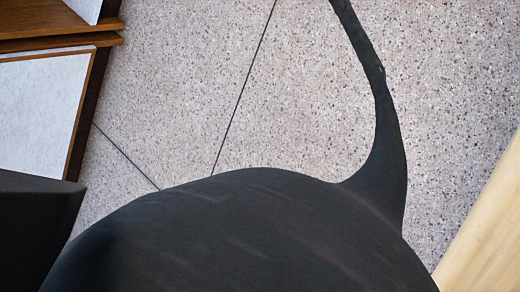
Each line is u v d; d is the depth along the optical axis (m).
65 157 1.889
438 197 1.287
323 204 0.122
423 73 1.270
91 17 1.727
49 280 0.116
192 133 1.703
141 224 0.116
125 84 1.849
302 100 1.465
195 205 0.118
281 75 1.493
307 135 1.471
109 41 1.791
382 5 1.304
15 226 0.083
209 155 1.675
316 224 0.116
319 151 1.457
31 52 1.618
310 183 0.128
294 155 1.503
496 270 0.292
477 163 1.223
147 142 1.823
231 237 0.110
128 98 1.849
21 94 1.656
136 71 1.810
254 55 1.534
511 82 1.157
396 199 0.150
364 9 1.332
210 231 0.111
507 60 1.156
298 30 1.445
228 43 1.580
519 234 0.283
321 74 1.424
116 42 1.811
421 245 1.326
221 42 1.594
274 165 1.544
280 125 1.516
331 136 1.431
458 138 1.242
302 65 1.452
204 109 1.663
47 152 1.830
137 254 0.109
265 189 0.123
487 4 1.163
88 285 0.108
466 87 1.216
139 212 0.121
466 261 0.302
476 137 1.218
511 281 0.288
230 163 1.633
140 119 1.828
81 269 0.112
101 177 1.987
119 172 1.925
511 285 0.288
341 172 1.428
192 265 0.105
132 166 1.881
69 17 1.736
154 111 1.785
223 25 1.582
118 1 1.802
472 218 0.297
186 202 0.120
